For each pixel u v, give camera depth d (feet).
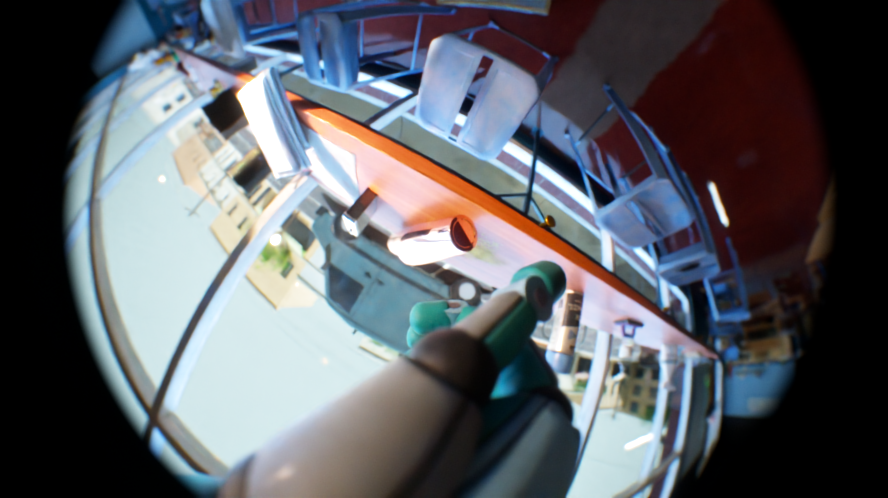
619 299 0.996
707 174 1.743
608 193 3.736
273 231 1.608
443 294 13.171
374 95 4.012
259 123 0.793
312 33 1.220
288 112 0.853
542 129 3.497
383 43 3.153
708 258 1.038
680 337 1.088
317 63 1.565
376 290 11.852
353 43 1.405
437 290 13.197
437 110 1.648
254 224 1.381
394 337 10.583
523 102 1.248
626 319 1.224
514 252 1.091
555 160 3.669
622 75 1.868
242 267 1.225
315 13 1.013
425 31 2.717
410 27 2.709
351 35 1.299
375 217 1.705
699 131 1.474
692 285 3.758
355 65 1.664
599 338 2.129
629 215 1.460
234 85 0.941
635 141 2.519
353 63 1.610
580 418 1.328
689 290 3.641
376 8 1.285
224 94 0.985
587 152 3.330
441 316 0.251
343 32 1.187
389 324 10.948
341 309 10.364
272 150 0.930
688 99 1.330
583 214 4.131
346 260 12.141
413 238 1.065
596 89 2.315
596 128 2.846
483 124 1.576
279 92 0.748
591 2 1.283
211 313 0.804
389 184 1.094
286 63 3.826
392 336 10.579
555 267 0.208
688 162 1.959
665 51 1.136
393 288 12.310
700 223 1.247
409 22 2.619
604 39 1.618
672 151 2.098
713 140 1.330
